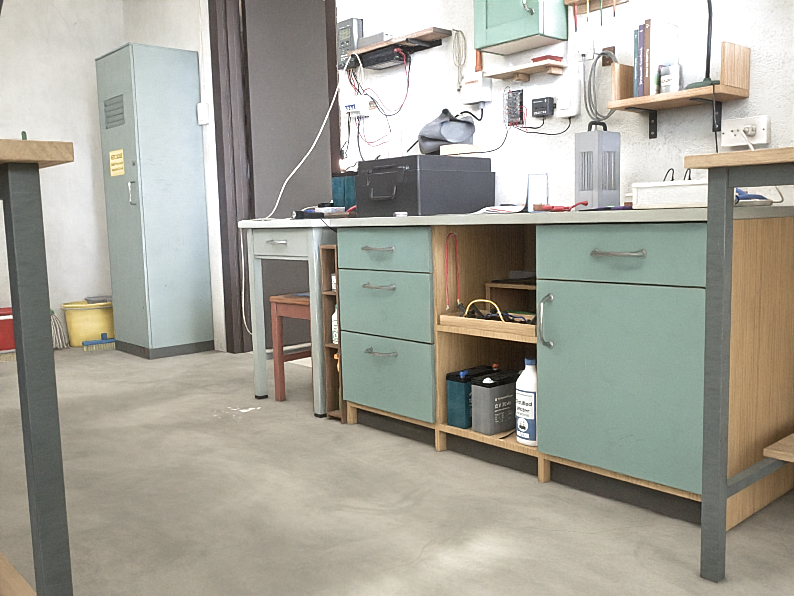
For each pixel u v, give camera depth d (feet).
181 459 7.824
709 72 6.535
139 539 5.864
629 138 7.490
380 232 8.127
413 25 9.619
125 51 13.162
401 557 5.428
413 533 5.834
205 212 14.180
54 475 3.123
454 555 5.436
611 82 7.034
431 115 9.533
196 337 14.228
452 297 7.820
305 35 14.460
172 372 12.418
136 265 13.699
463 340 7.976
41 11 15.119
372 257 8.269
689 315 5.572
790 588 4.833
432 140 8.835
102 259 16.261
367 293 8.395
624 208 6.151
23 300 2.998
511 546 5.557
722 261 4.691
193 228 14.039
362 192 8.658
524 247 8.548
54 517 3.134
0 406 10.379
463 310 7.612
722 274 4.699
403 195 8.143
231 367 12.705
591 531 5.780
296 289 14.695
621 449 6.122
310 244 9.102
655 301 5.768
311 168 14.760
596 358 6.218
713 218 4.708
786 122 6.378
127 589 5.065
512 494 6.588
